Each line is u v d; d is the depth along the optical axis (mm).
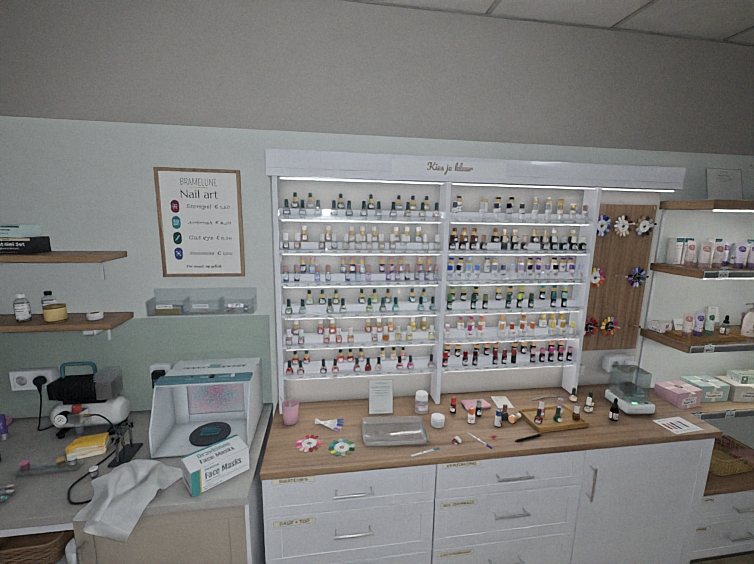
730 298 1949
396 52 1464
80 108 1330
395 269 1539
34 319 1354
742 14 1453
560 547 1487
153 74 1347
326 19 1403
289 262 1532
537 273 1641
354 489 1288
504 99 1565
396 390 1716
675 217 1807
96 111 1340
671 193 1779
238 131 1429
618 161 1705
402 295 1636
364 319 1629
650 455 1474
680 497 1542
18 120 1310
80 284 1440
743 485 1719
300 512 1268
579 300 1719
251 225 1500
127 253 1446
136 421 1481
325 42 1417
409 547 1367
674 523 1564
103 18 1292
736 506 1732
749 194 1850
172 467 1215
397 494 1318
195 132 1406
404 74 1484
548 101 1597
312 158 1371
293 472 1216
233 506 1115
